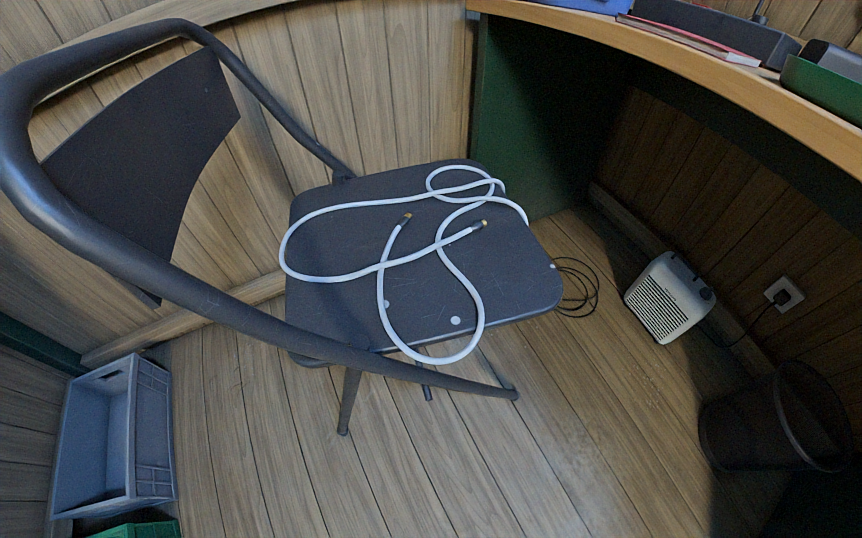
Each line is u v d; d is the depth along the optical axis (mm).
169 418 651
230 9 318
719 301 699
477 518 541
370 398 723
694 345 746
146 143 186
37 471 388
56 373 555
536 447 629
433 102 653
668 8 346
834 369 402
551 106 698
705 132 599
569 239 1036
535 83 622
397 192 496
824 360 425
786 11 295
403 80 581
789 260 483
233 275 766
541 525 518
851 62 201
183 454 606
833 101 117
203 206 579
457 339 817
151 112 193
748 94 162
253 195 628
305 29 420
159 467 527
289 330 220
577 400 690
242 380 747
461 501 566
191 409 685
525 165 839
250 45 398
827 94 119
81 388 568
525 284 373
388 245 410
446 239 405
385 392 732
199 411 684
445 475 604
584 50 587
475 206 461
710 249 711
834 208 329
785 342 527
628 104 796
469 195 486
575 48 575
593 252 995
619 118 856
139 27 157
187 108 251
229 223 646
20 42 194
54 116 285
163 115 212
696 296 607
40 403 470
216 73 302
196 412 681
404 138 700
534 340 803
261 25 381
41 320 493
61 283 476
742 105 171
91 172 121
